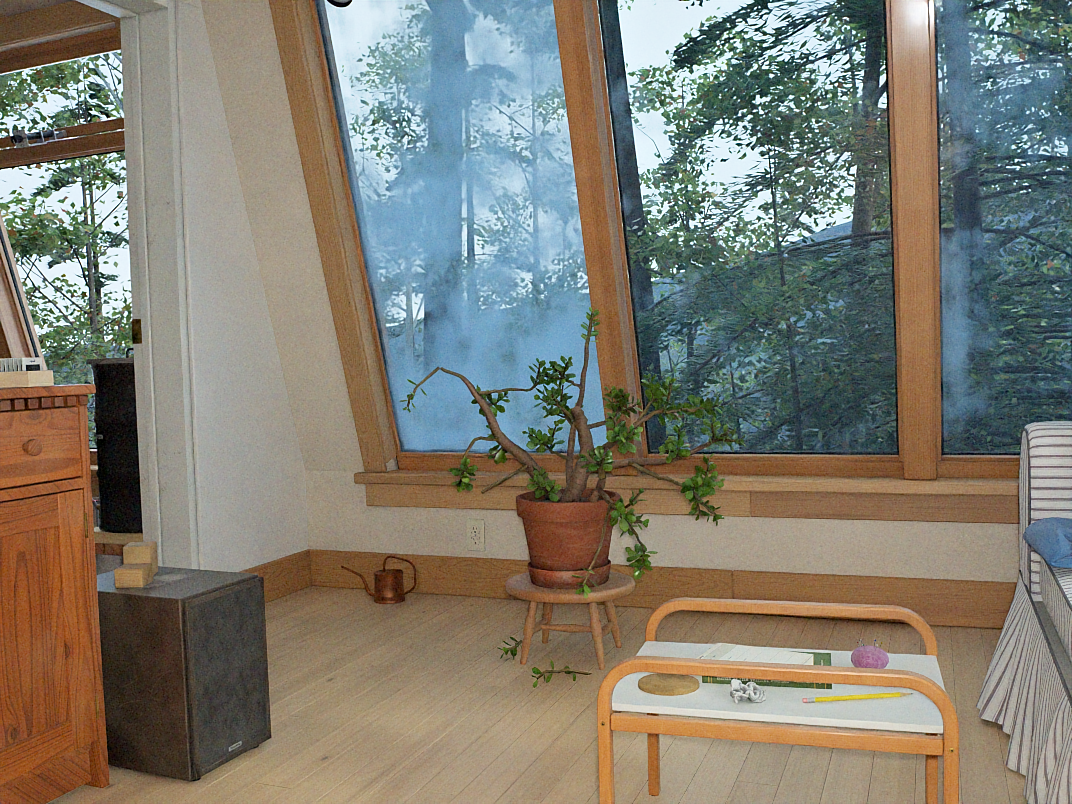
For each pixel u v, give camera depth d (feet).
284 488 12.112
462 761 6.897
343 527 12.353
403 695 8.307
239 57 10.846
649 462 9.315
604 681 5.011
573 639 9.805
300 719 7.804
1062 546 6.216
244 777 6.718
